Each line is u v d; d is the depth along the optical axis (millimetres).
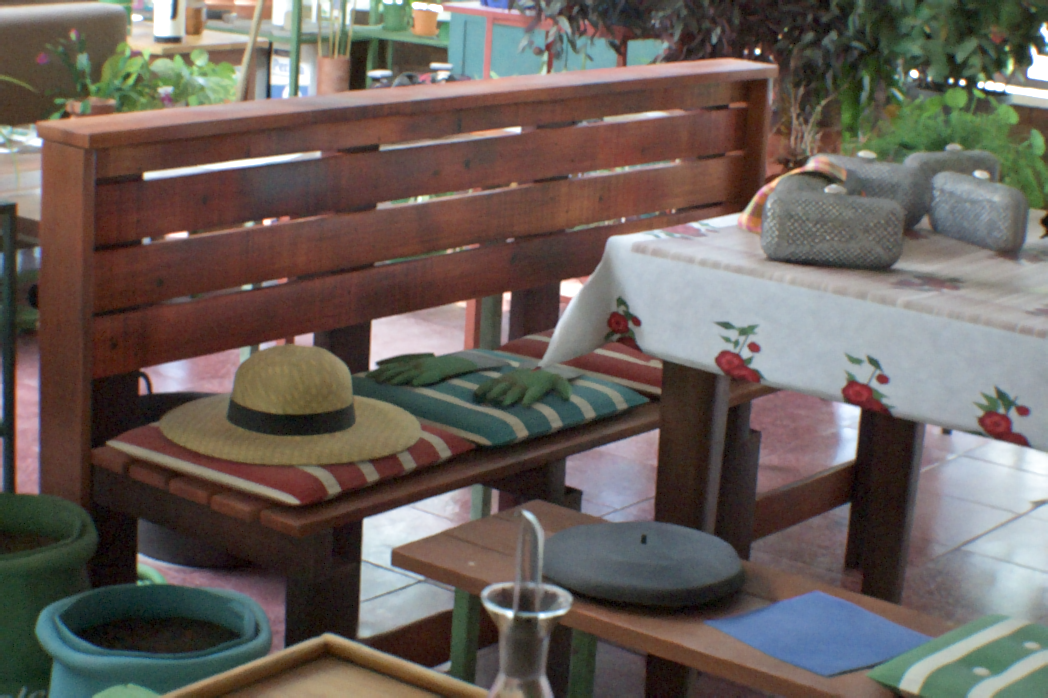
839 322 2900
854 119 5986
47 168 3008
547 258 3871
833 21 5968
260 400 3012
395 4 8363
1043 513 4506
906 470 3715
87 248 2990
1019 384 2748
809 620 2561
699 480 3170
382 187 3496
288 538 2880
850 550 4117
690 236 3193
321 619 2925
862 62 5947
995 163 3557
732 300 3001
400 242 3557
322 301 3440
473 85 3660
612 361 3583
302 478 2885
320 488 2884
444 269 3657
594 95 3883
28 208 3194
